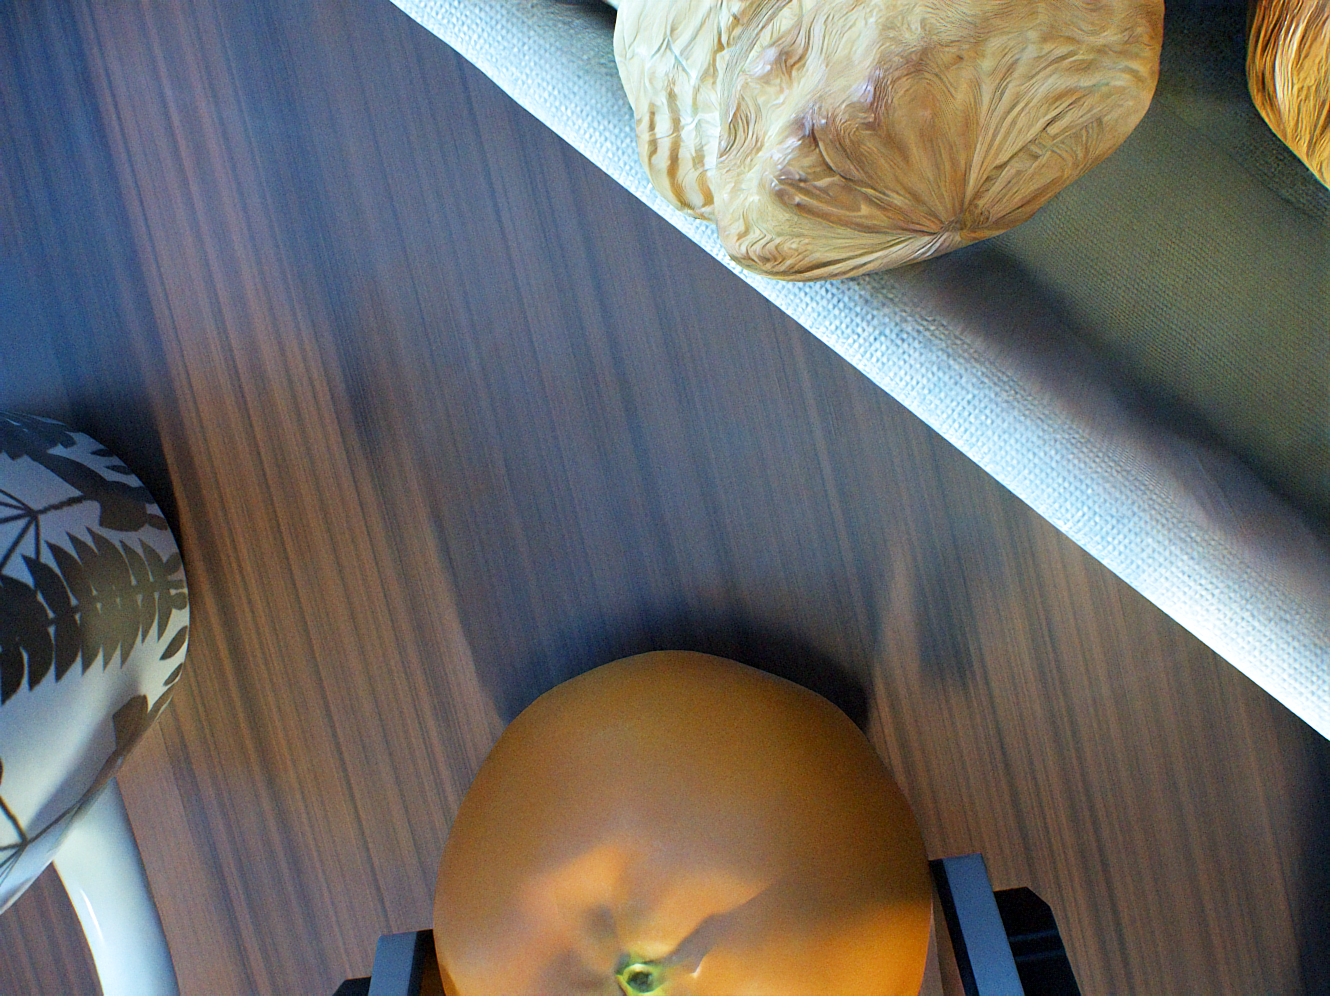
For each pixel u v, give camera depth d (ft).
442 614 0.926
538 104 0.543
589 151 0.543
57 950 1.000
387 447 0.918
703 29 0.472
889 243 0.481
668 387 0.886
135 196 0.924
